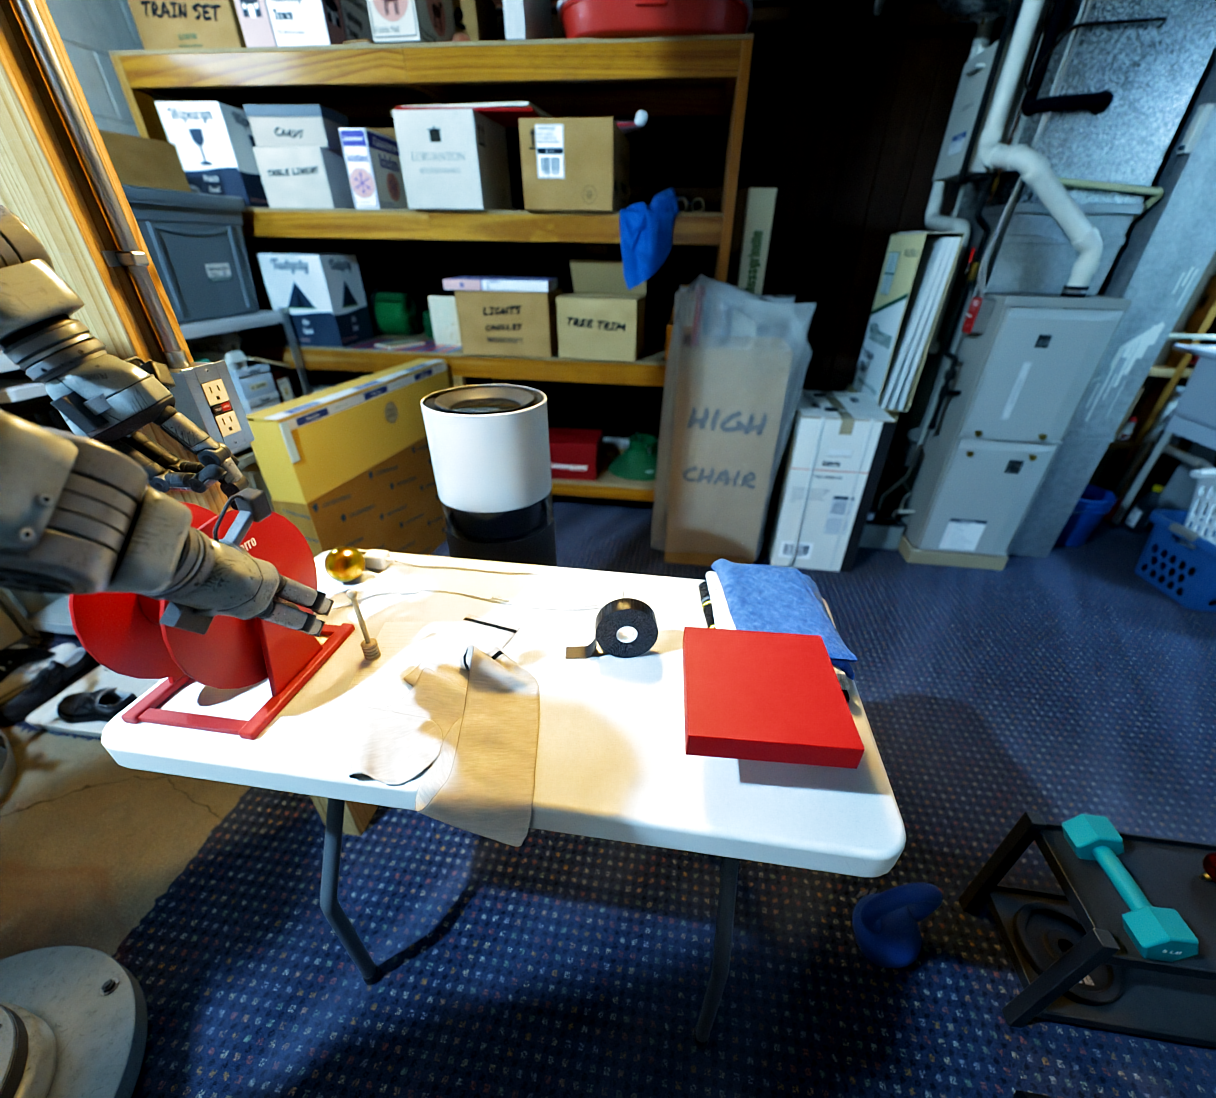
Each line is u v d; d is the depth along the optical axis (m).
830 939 1.055
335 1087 0.859
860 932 1.012
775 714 0.488
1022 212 1.779
